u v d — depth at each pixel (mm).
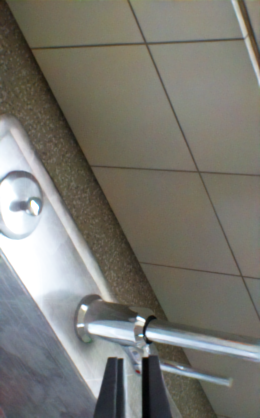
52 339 913
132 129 857
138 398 1041
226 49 725
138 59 784
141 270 1031
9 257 842
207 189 866
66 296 916
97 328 919
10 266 847
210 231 913
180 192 890
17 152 840
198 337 857
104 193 957
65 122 898
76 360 938
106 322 911
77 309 930
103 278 964
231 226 889
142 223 962
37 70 858
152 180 899
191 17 719
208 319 1037
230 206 868
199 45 737
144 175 899
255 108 757
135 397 1035
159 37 752
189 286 1006
